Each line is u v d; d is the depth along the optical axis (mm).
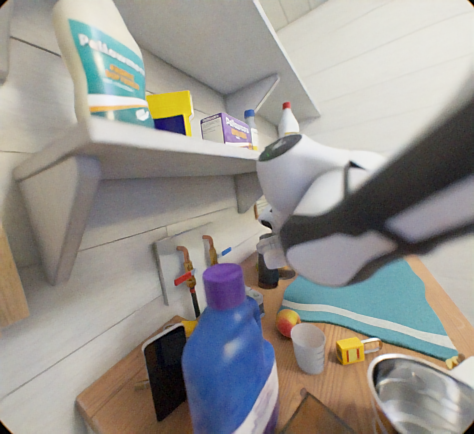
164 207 571
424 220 111
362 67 1149
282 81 783
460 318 459
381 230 123
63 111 378
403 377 276
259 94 764
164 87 582
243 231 970
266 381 270
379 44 1094
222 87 772
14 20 327
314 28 1239
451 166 90
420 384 270
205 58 589
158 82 564
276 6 1169
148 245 523
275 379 299
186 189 648
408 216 114
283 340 449
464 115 82
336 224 148
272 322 510
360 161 217
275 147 262
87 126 156
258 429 252
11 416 313
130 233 482
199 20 458
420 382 268
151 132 203
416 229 117
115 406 354
